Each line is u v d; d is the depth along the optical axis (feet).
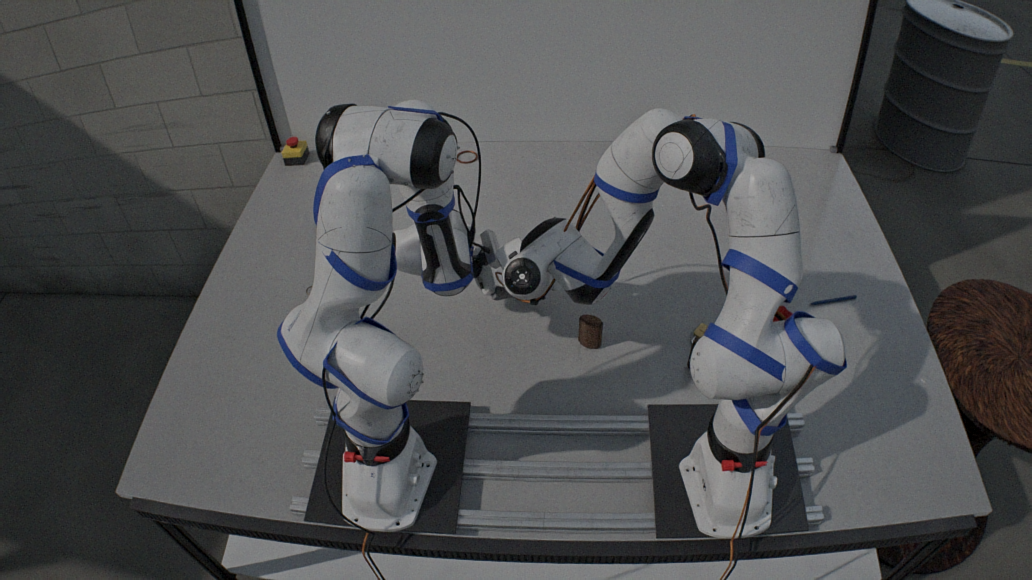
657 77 6.175
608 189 3.604
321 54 6.198
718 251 3.197
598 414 4.434
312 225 6.047
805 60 5.846
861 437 4.112
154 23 6.045
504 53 6.117
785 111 6.288
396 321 5.136
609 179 3.573
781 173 2.911
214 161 7.382
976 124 9.884
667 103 6.373
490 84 6.372
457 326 5.067
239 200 7.804
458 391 4.635
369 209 2.890
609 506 3.944
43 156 7.365
